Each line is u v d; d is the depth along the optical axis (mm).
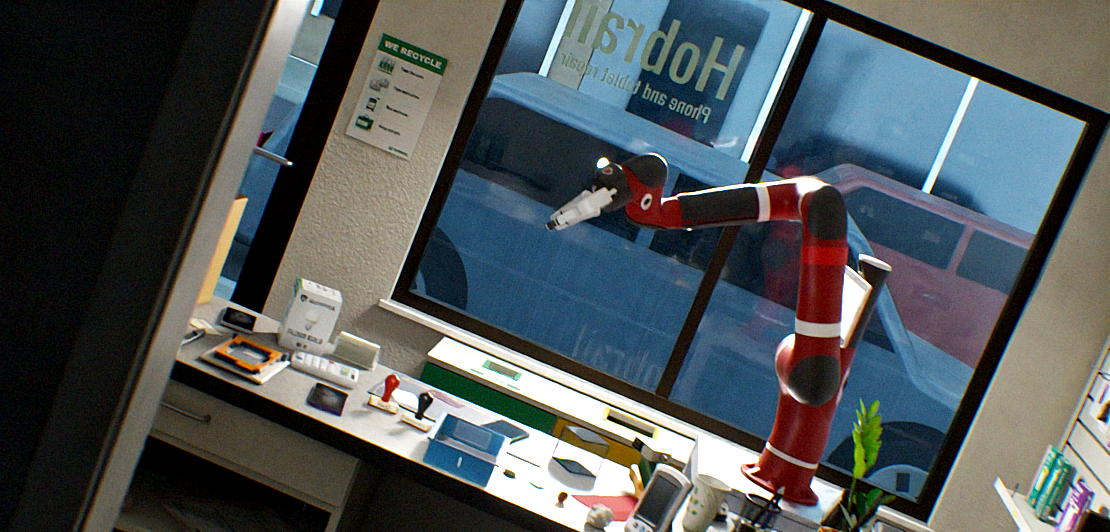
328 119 5427
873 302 4245
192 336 3552
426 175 5382
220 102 1776
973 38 5153
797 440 4266
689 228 4155
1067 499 4873
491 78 5376
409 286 5480
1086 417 5017
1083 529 3616
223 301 3965
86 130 1812
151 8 1789
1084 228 5181
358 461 3413
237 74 1771
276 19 1791
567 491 3574
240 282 5539
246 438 3432
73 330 1839
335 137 5400
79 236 1826
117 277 1810
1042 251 5251
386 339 5457
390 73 5355
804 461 4272
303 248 5452
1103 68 5122
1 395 1856
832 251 4008
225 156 1812
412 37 5338
